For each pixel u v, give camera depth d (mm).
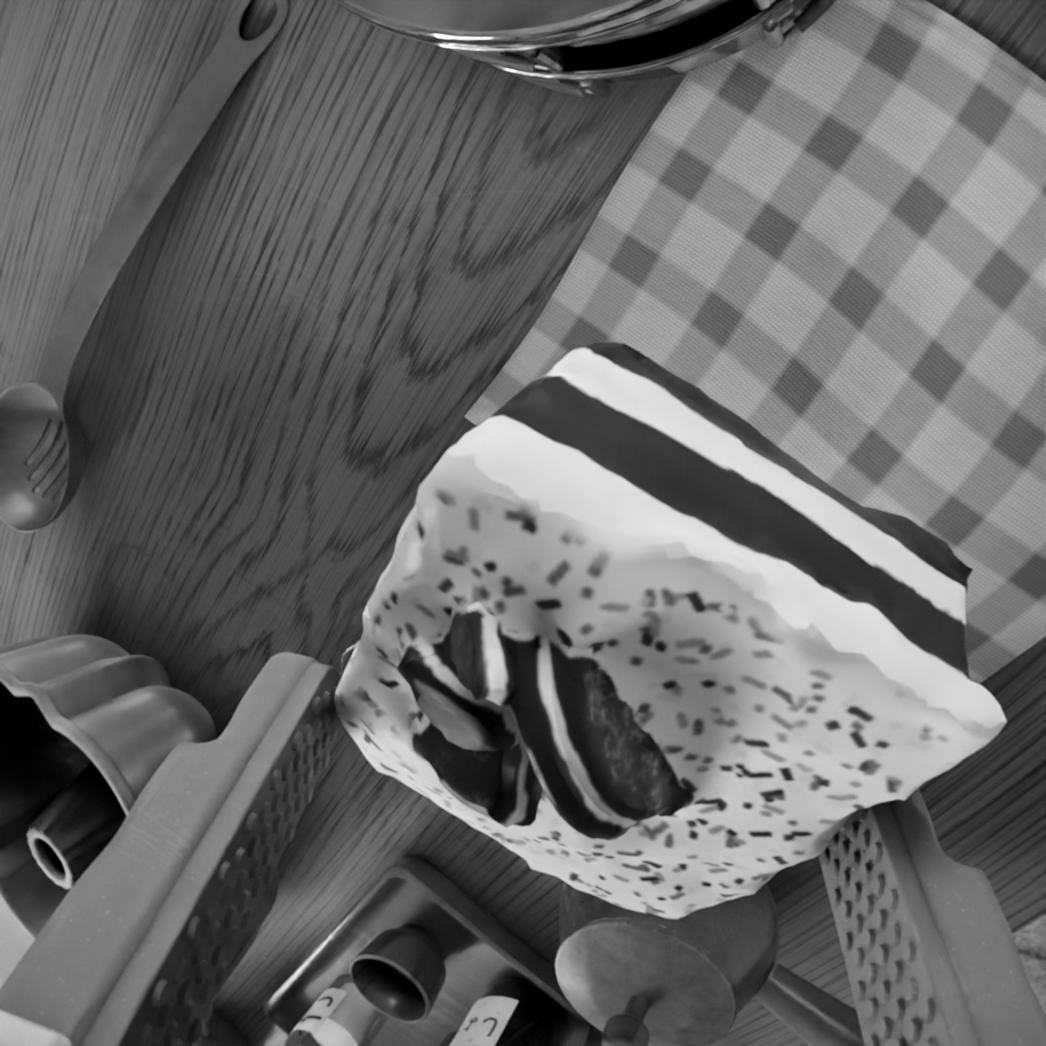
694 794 103
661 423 98
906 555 100
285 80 311
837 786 96
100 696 381
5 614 522
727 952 269
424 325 317
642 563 81
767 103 241
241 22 311
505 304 300
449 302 310
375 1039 478
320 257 328
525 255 292
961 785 278
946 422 247
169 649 446
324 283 331
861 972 95
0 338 438
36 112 376
